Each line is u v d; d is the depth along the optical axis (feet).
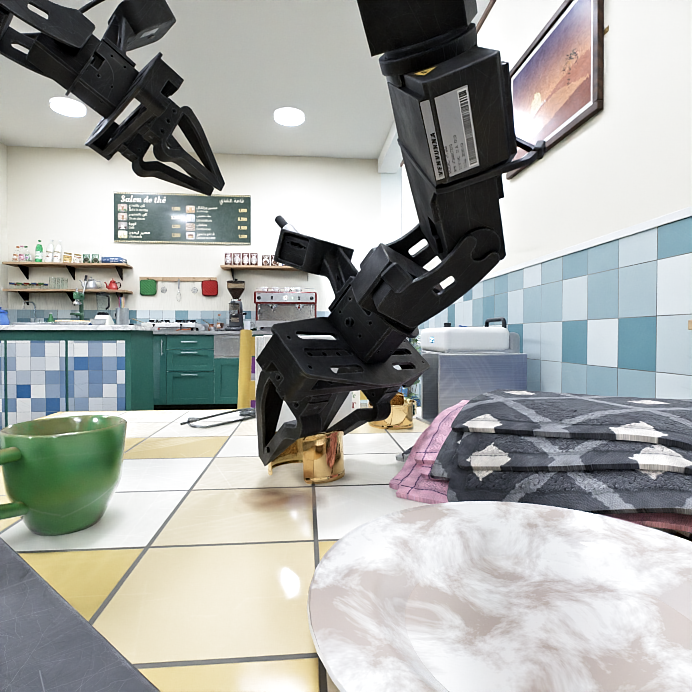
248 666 0.475
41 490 0.745
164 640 0.515
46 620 0.361
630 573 0.611
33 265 16.911
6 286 17.187
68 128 15.745
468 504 0.786
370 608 0.502
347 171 18.402
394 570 0.601
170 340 15.961
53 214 17.374
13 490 0.751
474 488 0.895
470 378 1.731
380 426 1.690
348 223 18.439
